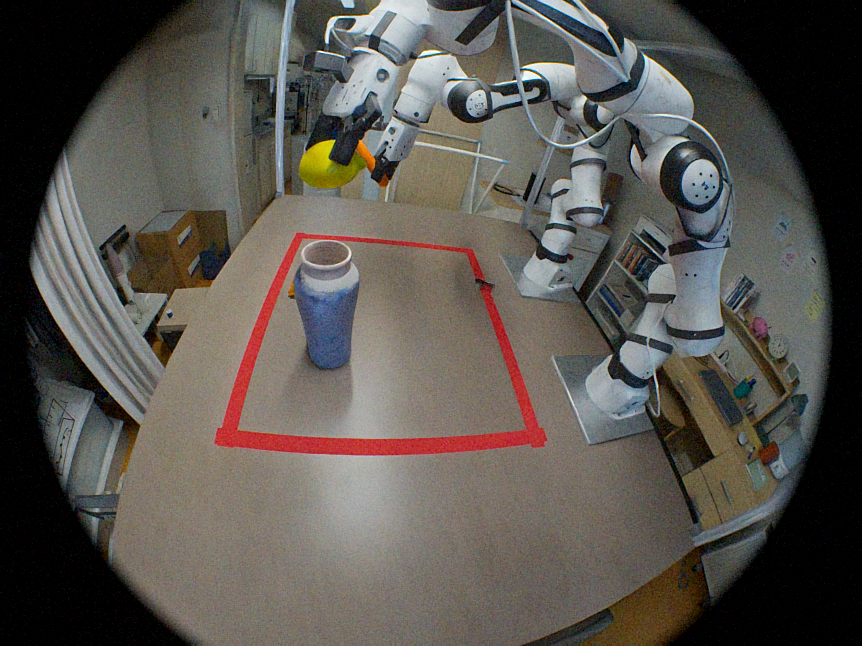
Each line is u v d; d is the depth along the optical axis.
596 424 0.638
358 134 0.325
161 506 0.314
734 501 0.670
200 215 1.747
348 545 0.379
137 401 0.839
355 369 0.642
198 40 0.907
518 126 1.702
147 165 1.298
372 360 0.670
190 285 1.693
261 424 0.494
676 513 0.474
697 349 0.419
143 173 1.281
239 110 1.367
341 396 0.585
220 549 0.309
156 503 0.313
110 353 0.678
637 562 0.390
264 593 0.282
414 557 0.385
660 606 0.753
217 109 1.280
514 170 1.943
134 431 0.957
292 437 0.493
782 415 0.767
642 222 1.596
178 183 1.549
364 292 0.837
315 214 1.138
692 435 1.366
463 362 0.722
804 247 0.658
